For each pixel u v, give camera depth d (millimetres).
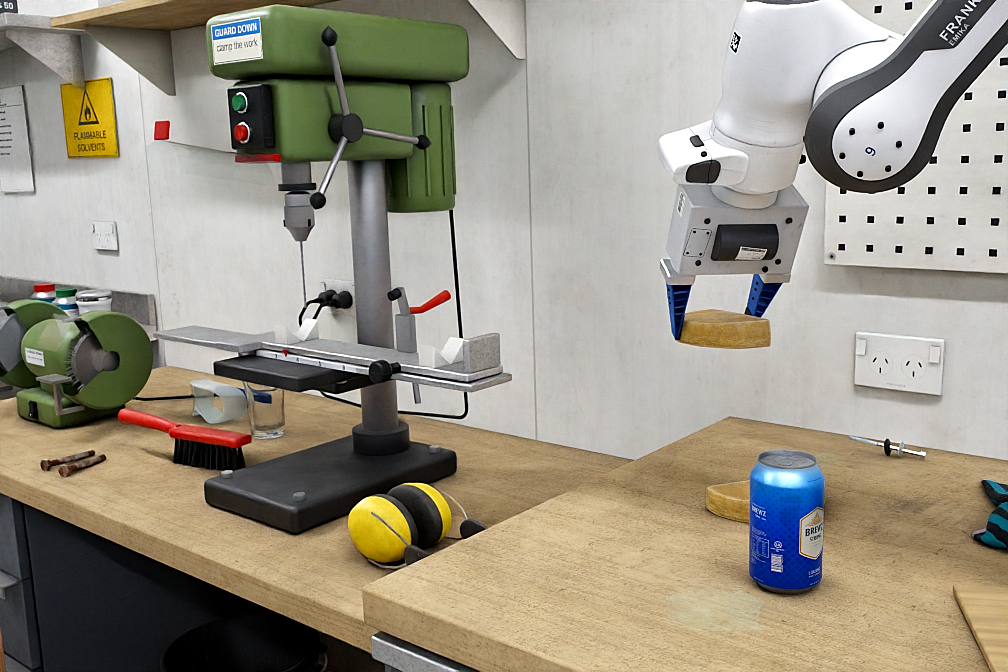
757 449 1350
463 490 1524
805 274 1415
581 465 1626
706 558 1000
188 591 2041
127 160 2512
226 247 2299
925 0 1234
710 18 1446
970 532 1045
